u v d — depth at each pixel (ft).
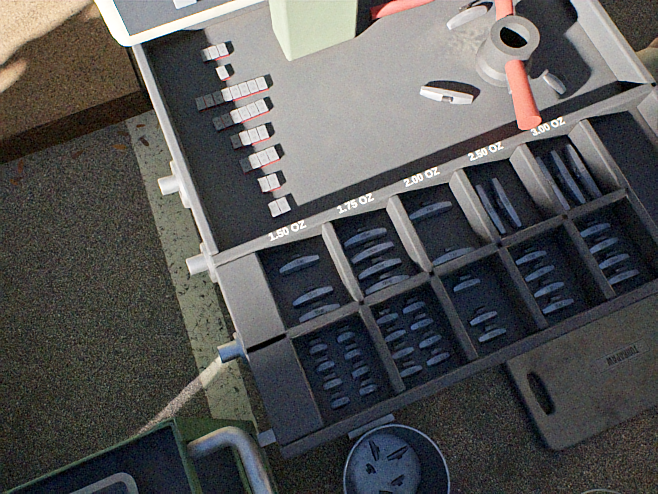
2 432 4.427
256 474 1.940
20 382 4.548
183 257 4.878
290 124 2.207
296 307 1.960
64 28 5.257
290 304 1.978
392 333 1.916
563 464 4.331
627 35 5.590
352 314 1.871
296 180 2.130
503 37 2.222
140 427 4.433
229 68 2.291
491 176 2.131
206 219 1.957
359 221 2.076
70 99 5.015
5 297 4.773
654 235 1.928
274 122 2.210
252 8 2.356
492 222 2.043
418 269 1.964
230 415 4.459
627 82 2.212
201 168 2.148
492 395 4.497
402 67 2.288
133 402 4.494
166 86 2.265
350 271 1.893
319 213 1.963
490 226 1.941
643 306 4.614
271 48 2.321
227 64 2.297
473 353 1.804
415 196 2.107
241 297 1.866
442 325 1.952
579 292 1.987
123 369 4.577
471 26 2.351
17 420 4.455
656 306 4.614
